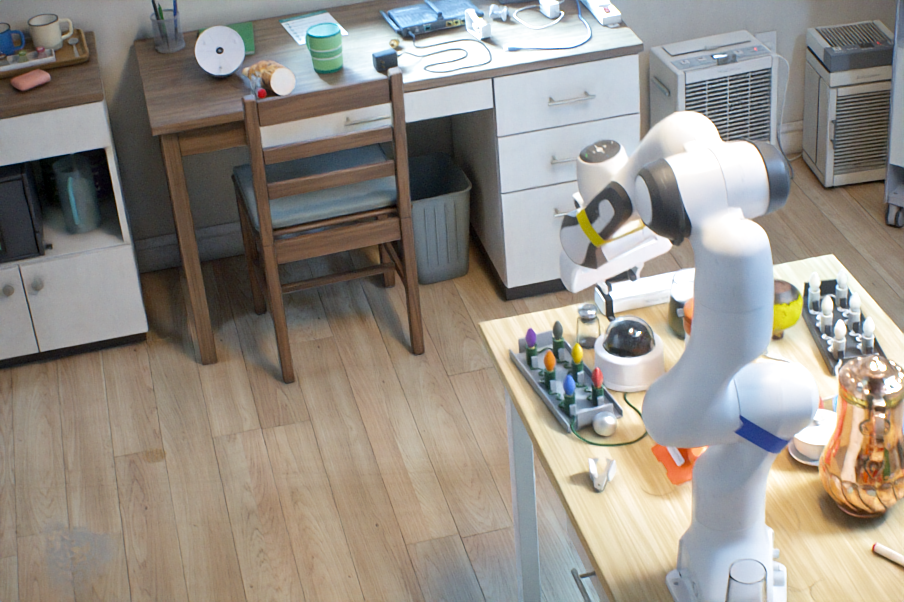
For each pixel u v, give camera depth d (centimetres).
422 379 437.9
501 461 405.2
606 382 299.7
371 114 421.7
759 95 482.0
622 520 268.7
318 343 456.8
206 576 377.3
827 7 506.0
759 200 223.8
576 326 318.7
